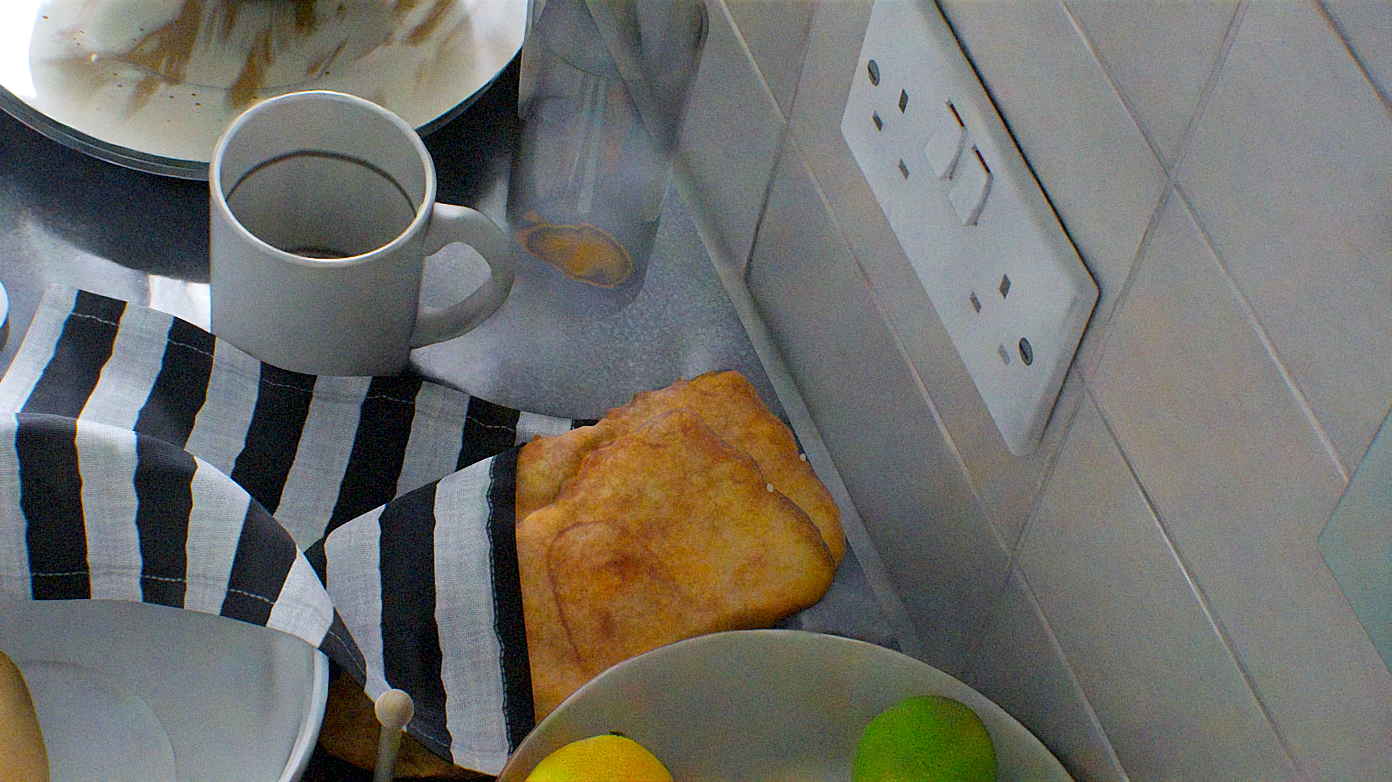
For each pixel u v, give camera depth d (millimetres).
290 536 1024
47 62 1201
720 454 1051
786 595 1043
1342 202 796
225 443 1143
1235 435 877
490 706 1041
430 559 1057
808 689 1043
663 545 1045
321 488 1137
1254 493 874
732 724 1045
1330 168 798
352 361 1132
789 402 1191
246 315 1116
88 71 1203
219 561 1018
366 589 1059
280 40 1237
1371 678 836
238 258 1094
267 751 1025
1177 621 935
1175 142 871
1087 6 901
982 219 977
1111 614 977
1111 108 902
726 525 1047
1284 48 805
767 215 1178
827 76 1093
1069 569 998
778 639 1034
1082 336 953
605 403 1180
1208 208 861
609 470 1051
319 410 1147
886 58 1019
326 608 1009
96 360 1153
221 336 1145
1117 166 907
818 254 1138
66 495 1036
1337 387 819
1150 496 937
